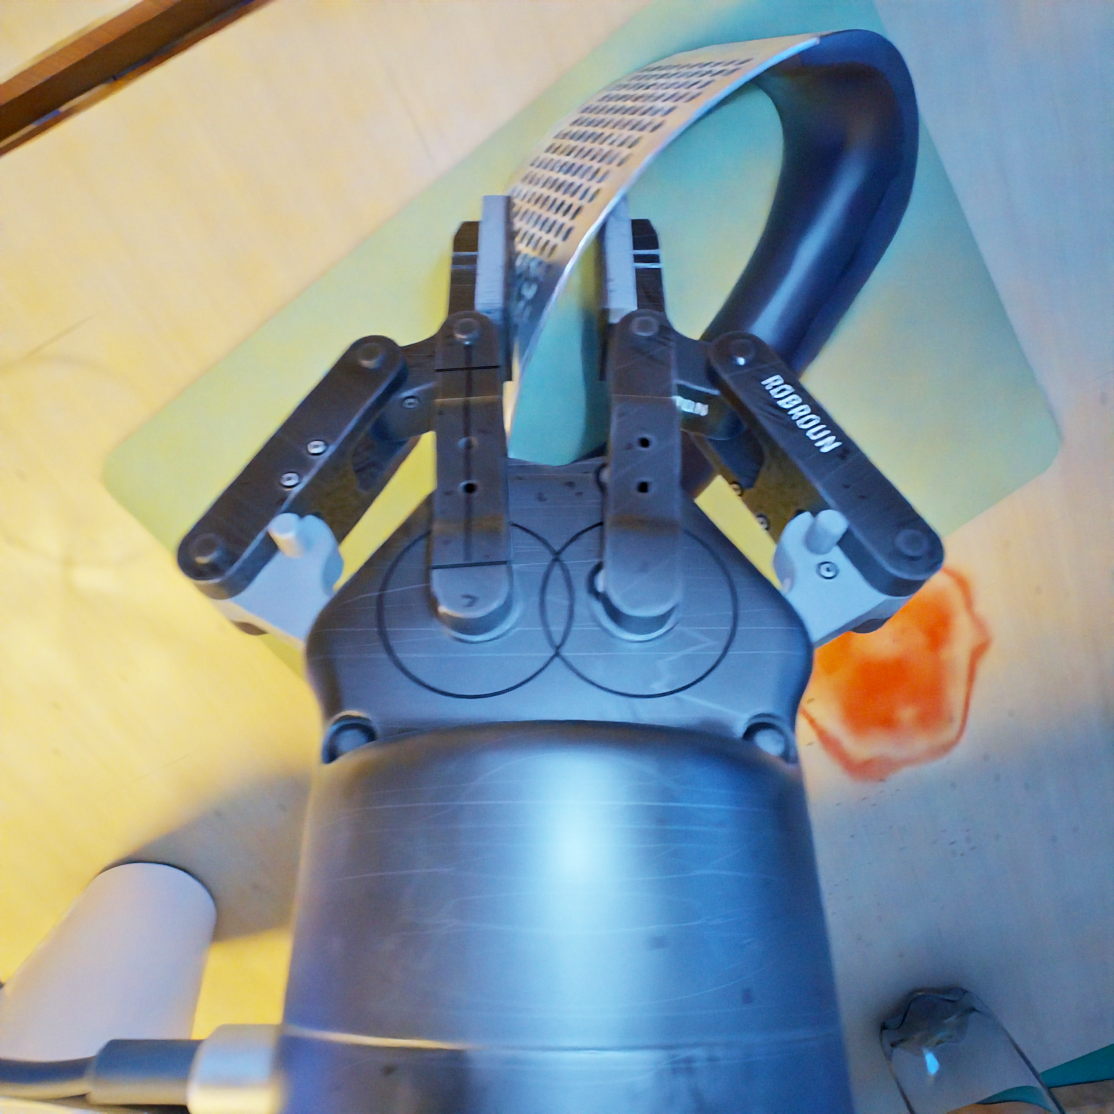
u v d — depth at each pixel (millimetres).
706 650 116
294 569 131
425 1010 75
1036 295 248
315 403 139
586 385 242
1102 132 231
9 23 196
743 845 85
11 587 251
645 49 209
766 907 83
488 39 207
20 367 226
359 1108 74
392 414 150
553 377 240
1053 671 306
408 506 251
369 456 157
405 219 219
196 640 265
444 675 115
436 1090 71
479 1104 70
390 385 142
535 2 205
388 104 210
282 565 132
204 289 223
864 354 247
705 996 75
